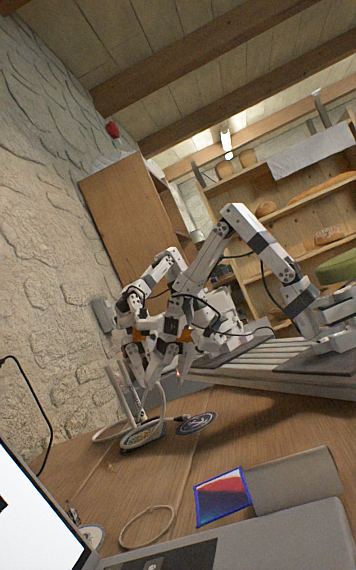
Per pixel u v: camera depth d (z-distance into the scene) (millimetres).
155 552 346
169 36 3045
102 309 1541
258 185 2825
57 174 1816
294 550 280
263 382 677
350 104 6783
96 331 1518
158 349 682
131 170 1934
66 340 1271
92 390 1306
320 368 526
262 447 487
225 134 5193
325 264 1521
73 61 2858
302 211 2788
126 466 616
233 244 2887
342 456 397
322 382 551
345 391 506
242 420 598
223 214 586
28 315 1135
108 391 1392
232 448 520
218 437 574
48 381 1097
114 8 2533
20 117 1685
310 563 264
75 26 2542
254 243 574
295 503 353
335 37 4258
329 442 433
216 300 1436
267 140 7057
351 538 274
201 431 625
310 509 315
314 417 506
